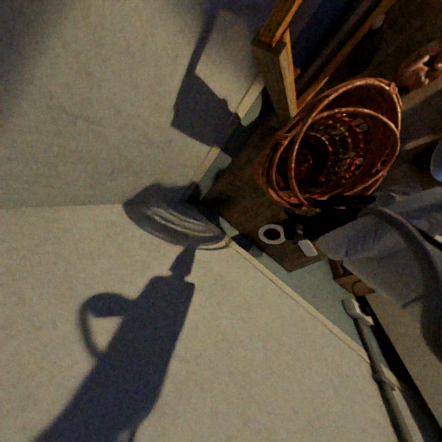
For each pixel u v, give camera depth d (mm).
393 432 286
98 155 253
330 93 188
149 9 159
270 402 222
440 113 287
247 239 617
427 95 287
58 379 146
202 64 230
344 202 198
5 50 132
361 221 93
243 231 616
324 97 191
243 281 401
